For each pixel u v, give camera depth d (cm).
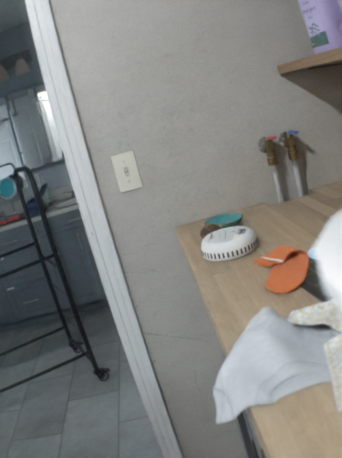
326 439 40.7
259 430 45.9
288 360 54.1
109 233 136.3
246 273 89.8
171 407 154.4
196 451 160.6
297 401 48.6
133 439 194.6
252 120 133.4
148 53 126.3
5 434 215.5
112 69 126.6
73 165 130.9
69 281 344.9
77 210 331.9
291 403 48.6
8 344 332.9
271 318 61.5
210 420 157.3
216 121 132.6
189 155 134.4
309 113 134.1
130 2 122.1
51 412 230.5
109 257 138.5
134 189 135.4
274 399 50.0
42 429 215.8
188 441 159.0
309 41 128.6
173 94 129.8
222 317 74.7
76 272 343.7
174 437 156.1
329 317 59.7
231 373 57.2
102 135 130.9
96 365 248.5
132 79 127.8
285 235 104.9
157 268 141.7
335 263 20.1
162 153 133.6
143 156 133.4
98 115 129.5
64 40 123.2
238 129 133.7
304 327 62.7
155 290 143.4
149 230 138.7
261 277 85.9
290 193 139.6
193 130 132.8
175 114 131.2
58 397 244.6
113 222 137.2
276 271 85.1
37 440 206.6
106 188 134.7
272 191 139.0
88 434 205.1
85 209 134.3
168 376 151.2
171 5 123.3
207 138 133.6
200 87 129.9
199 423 157.2
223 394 57.6
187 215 138.6
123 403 225.7
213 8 124.3
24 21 339.5
